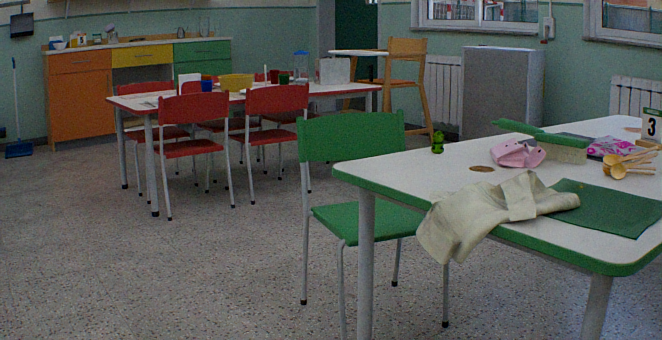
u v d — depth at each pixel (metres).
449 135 4.808
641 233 0.879
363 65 5.978
